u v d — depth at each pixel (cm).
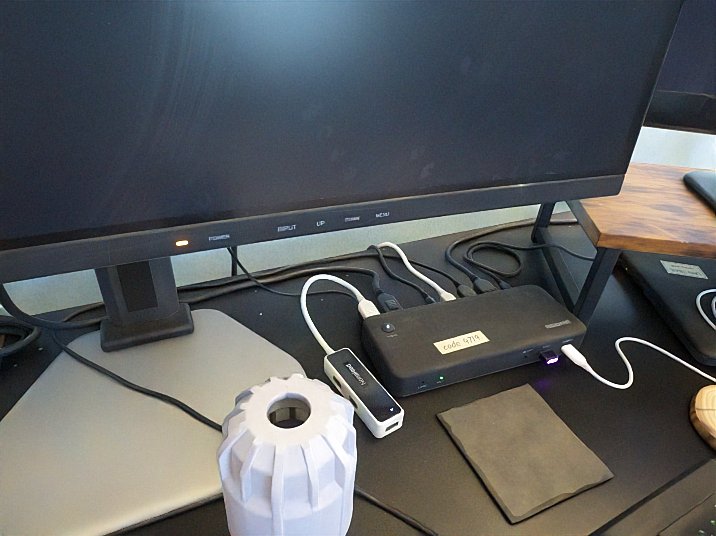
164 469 32.1
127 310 41.3
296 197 30.6
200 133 26.3
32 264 25.7
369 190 32.5
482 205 36.8
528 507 32.0
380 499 32.5
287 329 46.9
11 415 35.1
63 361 39.9
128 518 29.4
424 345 41.7
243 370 40.3
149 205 27.0
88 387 37.7
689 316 49.6
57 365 39.5
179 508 30.4
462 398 40.7
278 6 24.8
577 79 34.3
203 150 26.8
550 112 34.9
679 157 92.9
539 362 45.1
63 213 25.3
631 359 46.3
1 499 29.7
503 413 38.7
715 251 41.6
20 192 24.0
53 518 28.9
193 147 26.5
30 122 22.8
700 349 45.5
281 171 29.3
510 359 42.7
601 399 41.6
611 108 36.7
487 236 66.3
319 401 18.9
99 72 23.0
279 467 16.7
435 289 54.4
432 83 30.4
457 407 39.0
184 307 45.0
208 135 26.5
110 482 31.1
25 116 22.6
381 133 30.8
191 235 28.8
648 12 33.6
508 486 33.2
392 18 27.5
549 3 30.7
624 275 59.6
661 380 44.0
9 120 22.4
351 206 32.4
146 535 29.5
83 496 30.2
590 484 33.8
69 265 26.6
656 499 30.8
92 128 24.0
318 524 18.4
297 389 19.3
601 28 32.9
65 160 24.2
